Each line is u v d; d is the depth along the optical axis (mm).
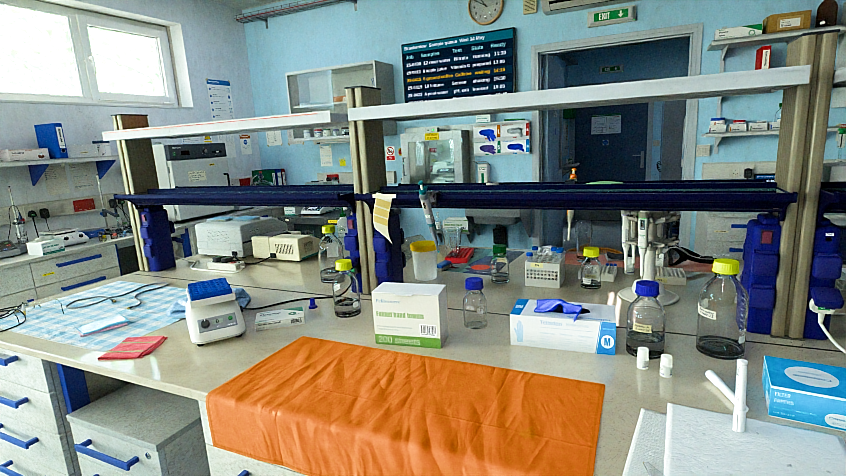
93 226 3728
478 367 1139
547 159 4116
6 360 1501
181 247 3805
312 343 1331
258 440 1030
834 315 1321
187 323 1447
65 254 2877
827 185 1146
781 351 1134
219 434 1086
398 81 4413
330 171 4951
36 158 3193
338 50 4614
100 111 3744
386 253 1669
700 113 3454
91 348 1384
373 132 1643
